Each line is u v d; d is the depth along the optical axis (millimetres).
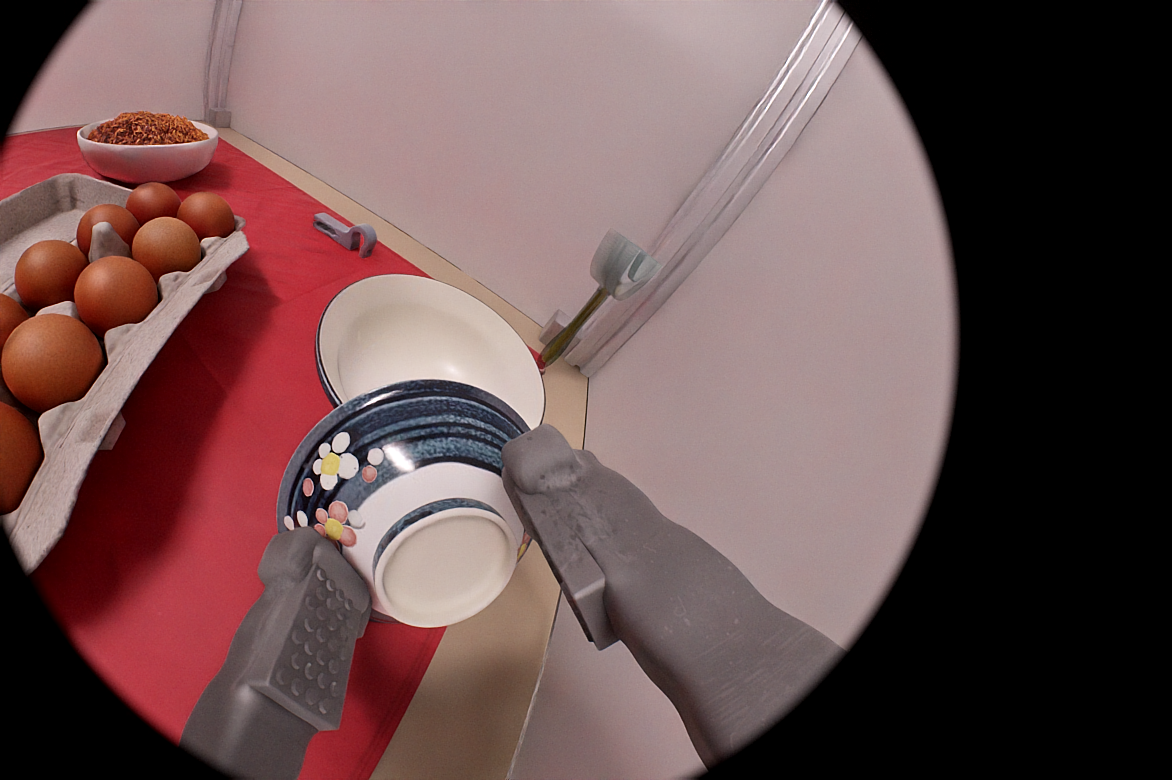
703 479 101
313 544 56
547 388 267
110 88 216
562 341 252
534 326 348
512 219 311
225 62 345
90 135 133
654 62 176
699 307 183
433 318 194
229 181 278
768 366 98
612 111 216
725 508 81
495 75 241
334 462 78
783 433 75
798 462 63
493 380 184
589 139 238
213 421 114
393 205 366
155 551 65
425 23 234
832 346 68
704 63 156
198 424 109
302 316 193
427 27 236
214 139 232
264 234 238
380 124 317
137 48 212
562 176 267
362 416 89
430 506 73
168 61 272
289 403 144
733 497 81
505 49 223
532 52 216
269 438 125
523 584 125
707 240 201
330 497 74
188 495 86
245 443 116
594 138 236
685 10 138
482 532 80
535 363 168
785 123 129
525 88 237
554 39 201
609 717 51
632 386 216
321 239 275
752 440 87
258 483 107
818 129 104
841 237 76
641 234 258
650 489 128
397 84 283
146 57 235
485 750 57
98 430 56
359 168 360
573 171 260
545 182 277
